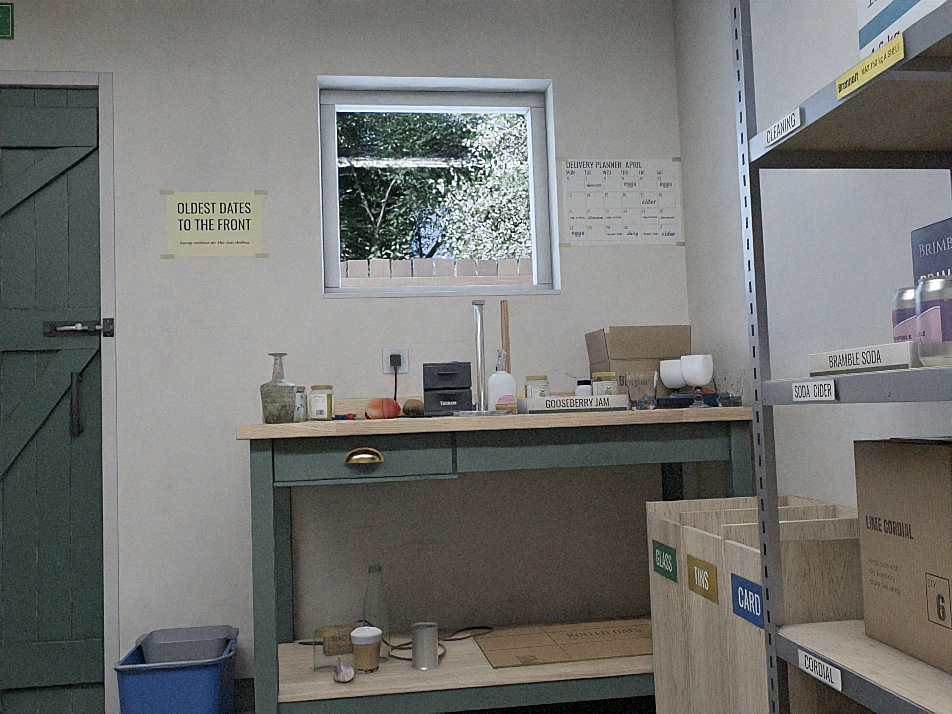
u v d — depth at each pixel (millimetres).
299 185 2826
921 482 1243
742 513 2019
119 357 2716
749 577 1653
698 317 2890
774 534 1501
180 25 2807
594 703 2646
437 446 2252
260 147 2817
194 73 2804
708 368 2341
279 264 2801
